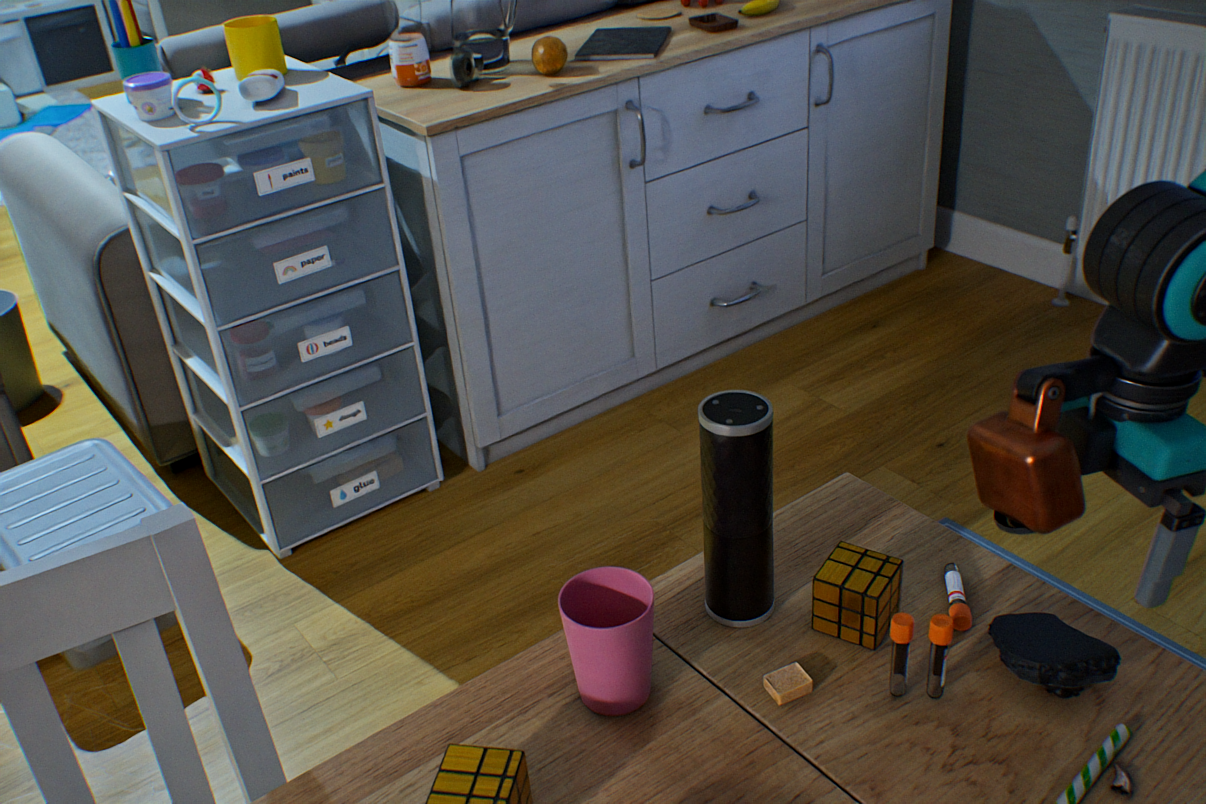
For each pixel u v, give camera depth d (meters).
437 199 2.233
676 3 2.824
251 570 2.336
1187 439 0.743
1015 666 0.890
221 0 5.183
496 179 2.293
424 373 2.382
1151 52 2.548
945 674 0.934
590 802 0.852
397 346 2.324
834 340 2.963
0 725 2.017
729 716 0.913
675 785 0.860
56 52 5.666
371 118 2.099
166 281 2.270
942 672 0.893
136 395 2.474
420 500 2.500
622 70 2.351
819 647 0.971
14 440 2.412
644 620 0.878
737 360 2.914
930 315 3.038
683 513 2.387
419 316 2.516
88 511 2.122
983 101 3.100
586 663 0.893
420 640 2.120
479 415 2.487
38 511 2.139
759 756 0.877
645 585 0.910
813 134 2.769
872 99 2.858
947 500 2.355
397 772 0.891
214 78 2.232
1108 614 2.037
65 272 2.593
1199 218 0.688
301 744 1.925
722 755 0.880
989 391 2.697
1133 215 0.716
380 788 0.879
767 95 2.631
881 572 0.959
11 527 2.098
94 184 2.576
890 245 3.123
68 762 0.933
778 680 0.928
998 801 0.825
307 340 2.191
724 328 2.844
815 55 2.673
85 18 5.679
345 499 2.385
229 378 2.124
